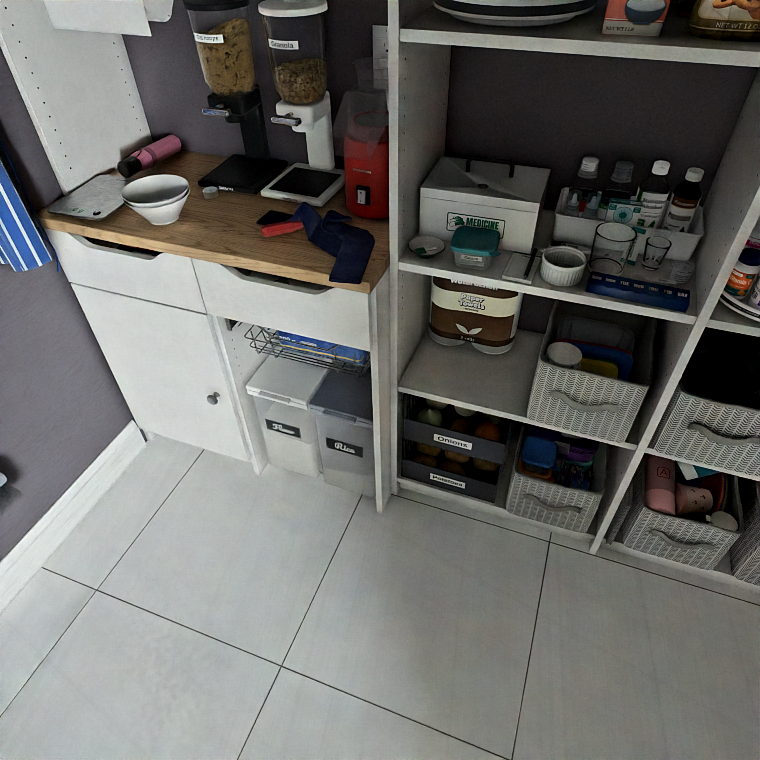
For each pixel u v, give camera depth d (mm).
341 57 1341
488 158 1256
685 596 1581
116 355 1697
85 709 1402
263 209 1395
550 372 1279
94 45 1435
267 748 1334
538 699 1398
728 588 1595
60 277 1525
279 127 1519
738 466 1265
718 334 1443
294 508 1817
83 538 1751
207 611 1576
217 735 1355
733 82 1106
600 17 961
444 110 1312
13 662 1487
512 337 1567
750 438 1193
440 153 1368
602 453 1685
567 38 864
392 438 1655
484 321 1518
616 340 1560
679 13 949
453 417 1713
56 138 1395
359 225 1327
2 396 1442
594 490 1669
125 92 1561
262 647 1502
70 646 1514
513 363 1562
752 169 954
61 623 1560
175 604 1592
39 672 1467
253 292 1309
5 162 1309
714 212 1149
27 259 1285
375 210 1322
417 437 1632
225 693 1422
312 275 1194
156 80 1558
